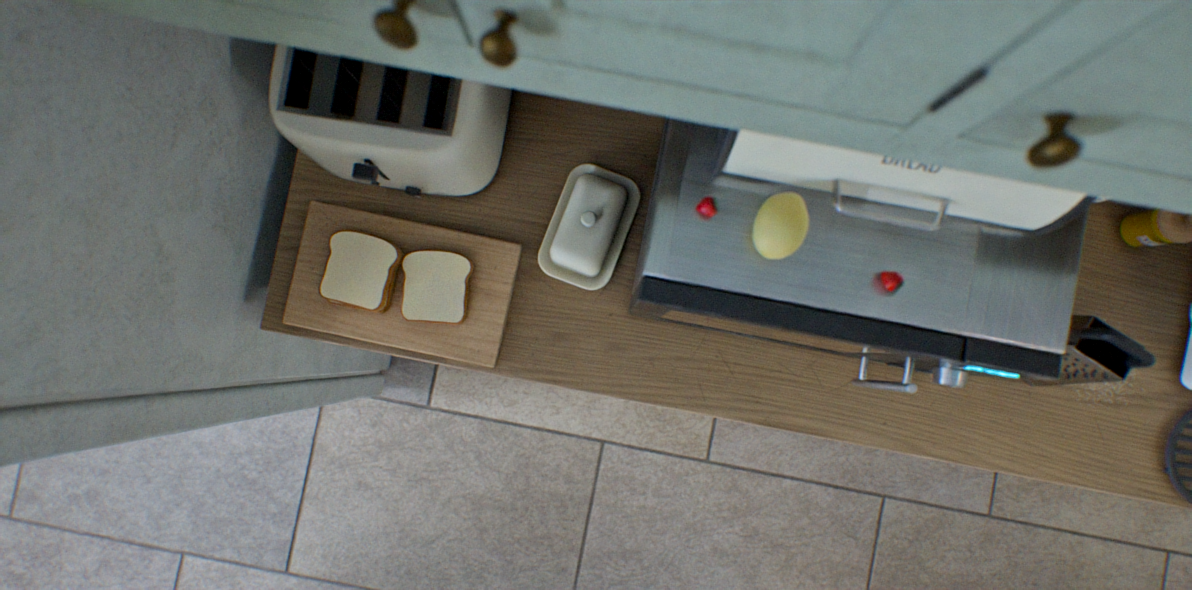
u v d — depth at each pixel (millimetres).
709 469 1945
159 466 1955
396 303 1027
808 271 755
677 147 762
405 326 1026
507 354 1043
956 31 380
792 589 1928
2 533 1951
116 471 1956
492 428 1954
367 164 894
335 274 1004
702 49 459
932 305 752
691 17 435
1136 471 1029
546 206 1053
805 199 758
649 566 1934
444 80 928
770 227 714
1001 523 1933
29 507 1953
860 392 1037
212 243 970
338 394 1568
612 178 1042
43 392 723
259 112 1023
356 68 926
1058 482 1029
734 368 1040
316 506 1948
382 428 1956
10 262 653
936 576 1928
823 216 757
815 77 469
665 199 759
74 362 757
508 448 1951
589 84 557
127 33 742
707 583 1930
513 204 1053
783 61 455
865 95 481
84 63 694
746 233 757
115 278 795
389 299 1019
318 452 1954
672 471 1945
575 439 1951
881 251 755
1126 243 1044
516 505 1944
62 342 735
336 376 1565
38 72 644
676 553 1935
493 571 1936
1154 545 1927
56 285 713
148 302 860
